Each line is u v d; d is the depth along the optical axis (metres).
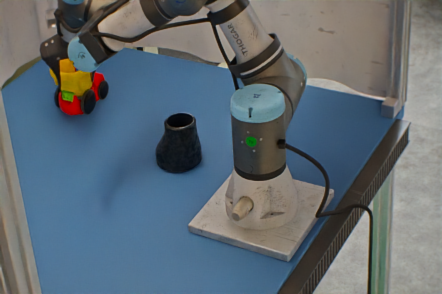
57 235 1.681
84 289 1.558
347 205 1.678
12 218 0.885
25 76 2.172
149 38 2.221
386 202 2.012
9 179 0.860
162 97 2.038
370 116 1.900
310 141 1.847
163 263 1.592
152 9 1.529
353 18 1.909
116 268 1.593
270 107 1.522
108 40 1.593
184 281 1.551
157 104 2.016
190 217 1.687
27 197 1.784
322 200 1.585
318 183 1.734
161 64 2.158
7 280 0.917
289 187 1.613
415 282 2.845
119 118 1.984
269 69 1.615
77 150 1.899
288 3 1.969
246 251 1.597
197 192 1.746
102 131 1.949
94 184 1.798
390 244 2.093
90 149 1.898
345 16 1.924
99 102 2.045
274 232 1.605
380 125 1.870
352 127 1.874
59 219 1.719
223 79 2.076
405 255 2.948
